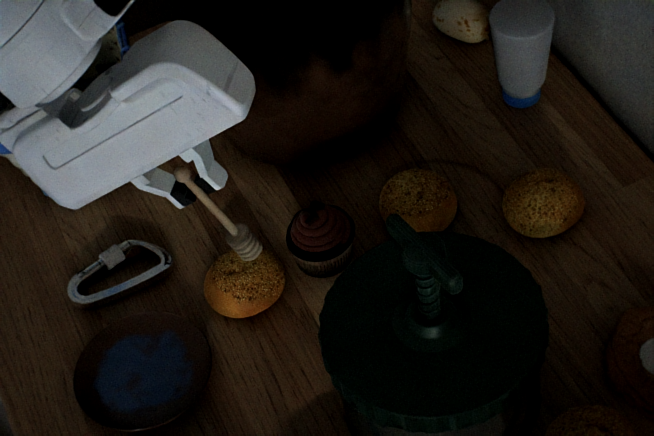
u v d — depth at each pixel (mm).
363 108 1260
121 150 952
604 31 1261
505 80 1297
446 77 1373
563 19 1337
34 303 1252
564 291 1177
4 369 1206
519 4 1267
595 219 1225
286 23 1149
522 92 1301
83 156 966
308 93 1211
